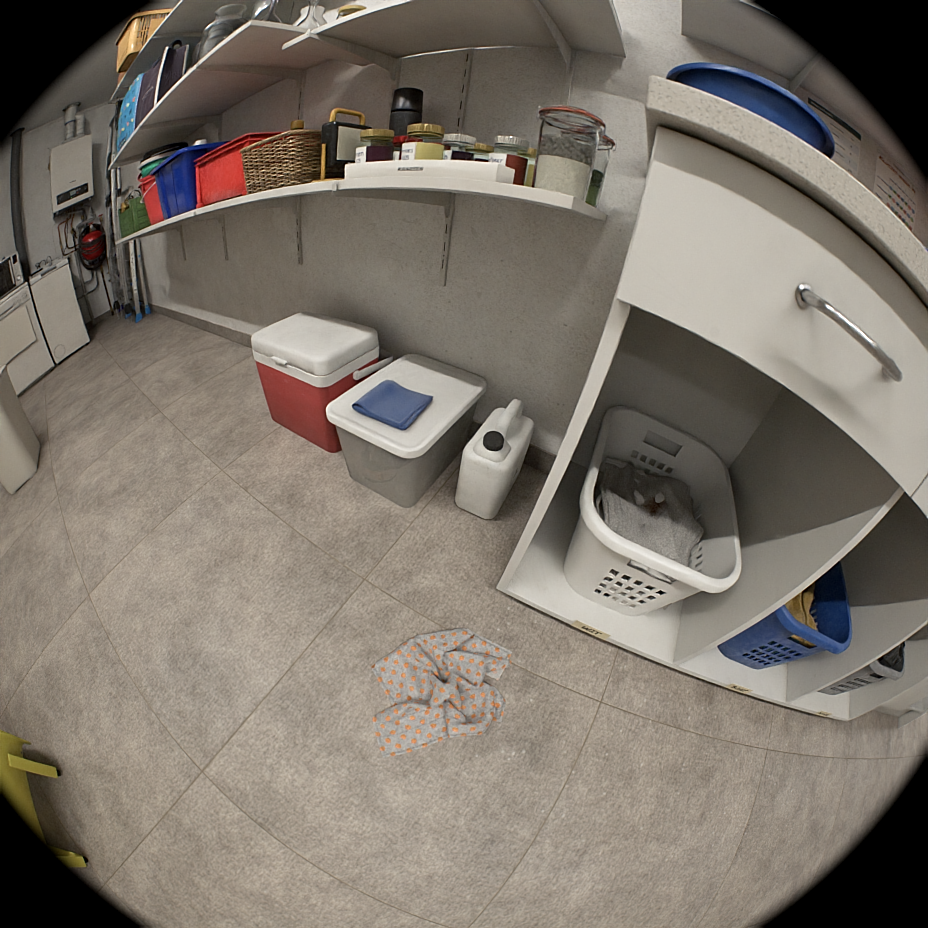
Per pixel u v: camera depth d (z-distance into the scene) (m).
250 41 0.226
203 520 0.807
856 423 0.166
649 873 0.252
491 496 0.851
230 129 0.724
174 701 0.458
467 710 0.574
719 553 0.522
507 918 0.217
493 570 0.821
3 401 0.513
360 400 0.796
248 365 1.406
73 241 1.279
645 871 0.259
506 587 0.687
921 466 0.109
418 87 0.489
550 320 0.786
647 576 0.514
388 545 0.842
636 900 0.198
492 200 0.652
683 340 0.622
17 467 0.636
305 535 0.830
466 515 0.934
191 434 1.043
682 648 0.559
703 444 0.698
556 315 0.769
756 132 0.085
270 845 0.293
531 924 0.197
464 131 0.550
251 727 0.476
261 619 0.653
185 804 0.294
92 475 0.828
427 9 0.198
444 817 0.405
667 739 0.506
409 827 0.383
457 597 0.761
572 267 0.674
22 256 0.761
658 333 0.647
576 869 0.301
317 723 0.516
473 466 0.815
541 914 0.217
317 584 0.740
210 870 0.190
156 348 1.547
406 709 0.541
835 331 0.146
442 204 0.671
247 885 0.195
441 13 0.213
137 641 0.521
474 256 0.771
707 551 0.566
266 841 0.298
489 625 0.717
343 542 0.831
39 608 0.434
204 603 0.645
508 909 0.236
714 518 0.598
